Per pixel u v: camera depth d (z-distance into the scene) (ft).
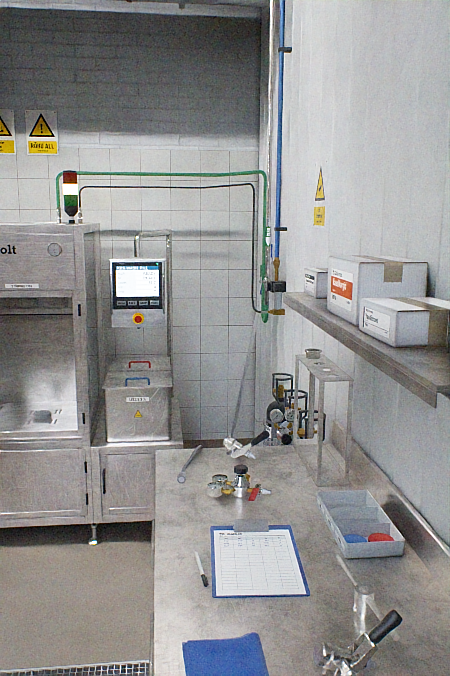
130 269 10.443
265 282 11.378
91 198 13.326
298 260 9.857
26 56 12.640
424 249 5.185
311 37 8.855
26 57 12.644
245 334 14.294
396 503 5.646
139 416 10.741
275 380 9.931
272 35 10.571
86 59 12.776
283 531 5.576
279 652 4.045
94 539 10.928
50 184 13.178
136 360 12.583
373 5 6.346
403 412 5.684
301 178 9.571
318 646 3.800
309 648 4.084
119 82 12.933
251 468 6.987
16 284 9.890
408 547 5.340
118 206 13.421
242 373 14.470
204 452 7.450
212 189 13.571
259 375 13.895
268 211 11.151
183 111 13.186
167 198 13.502
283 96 10.863
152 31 12.811
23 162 13.032
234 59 13.094
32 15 12.505
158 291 10.568
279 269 11.457
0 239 9.730
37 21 12.536
